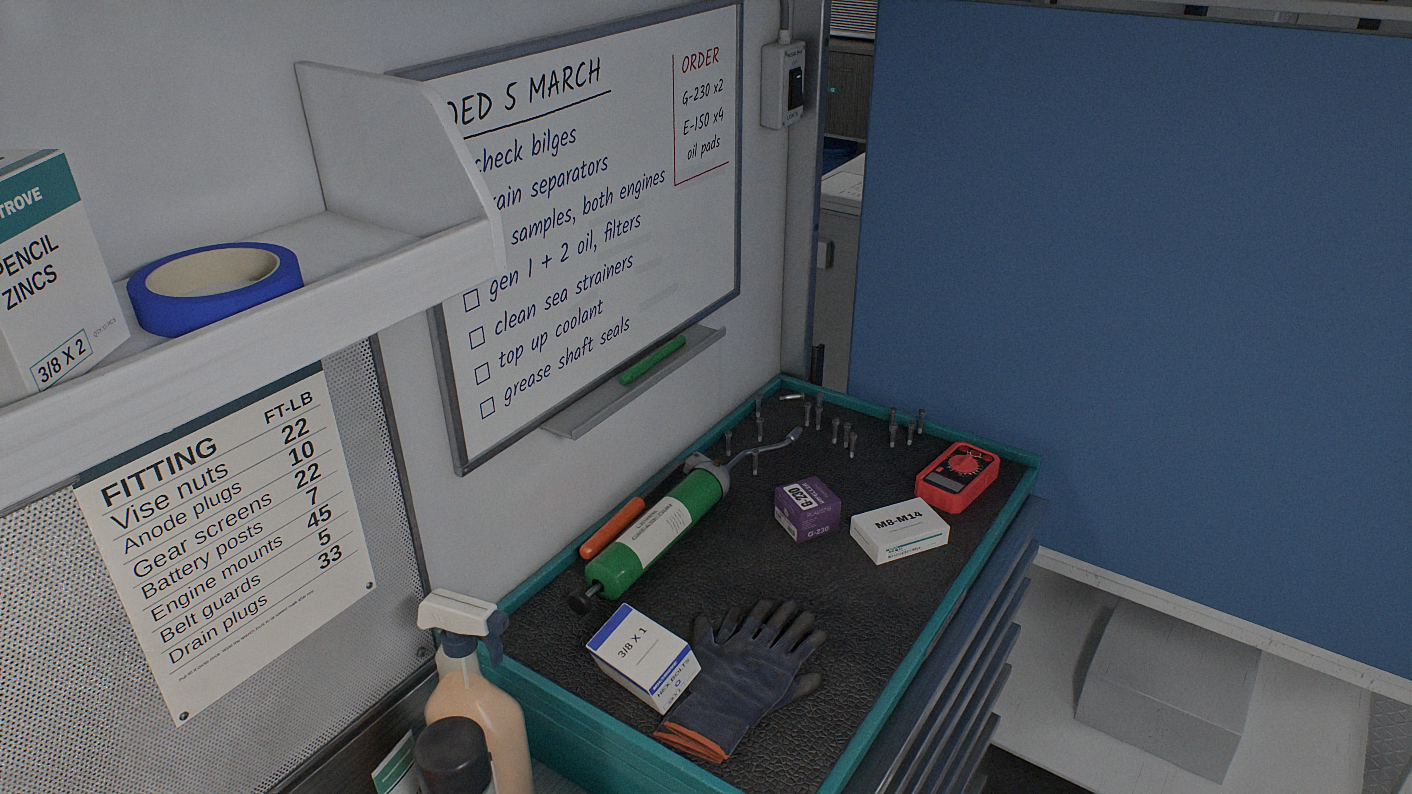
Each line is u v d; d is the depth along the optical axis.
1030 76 1.260
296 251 0.716
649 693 0.980
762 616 1.117
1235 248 1.208
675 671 1.002
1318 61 1.075
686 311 1.313
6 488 0.463
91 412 0.486
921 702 1.078
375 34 0.791
